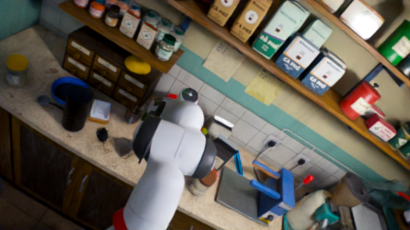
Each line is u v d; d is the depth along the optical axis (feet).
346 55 3.894
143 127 1.869
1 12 3.385
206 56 4.313
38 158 3.698
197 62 4.406
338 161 5.114
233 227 3.822
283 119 4.766
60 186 4.036
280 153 5.201
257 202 4.341
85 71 4.024
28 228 4.337
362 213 4.732
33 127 3.215
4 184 4.576
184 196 3.739
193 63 4.430
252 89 4.510
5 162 4.073
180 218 3.856
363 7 2.830
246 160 5.081
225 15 3.163
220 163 4.268
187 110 2.160
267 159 5.357
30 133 3.378
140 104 4.217
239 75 4.408
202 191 3.732
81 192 4.001
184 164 1.911
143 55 3.508
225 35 3.130
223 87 4.598
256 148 5.236
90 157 3.333
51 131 3.246
